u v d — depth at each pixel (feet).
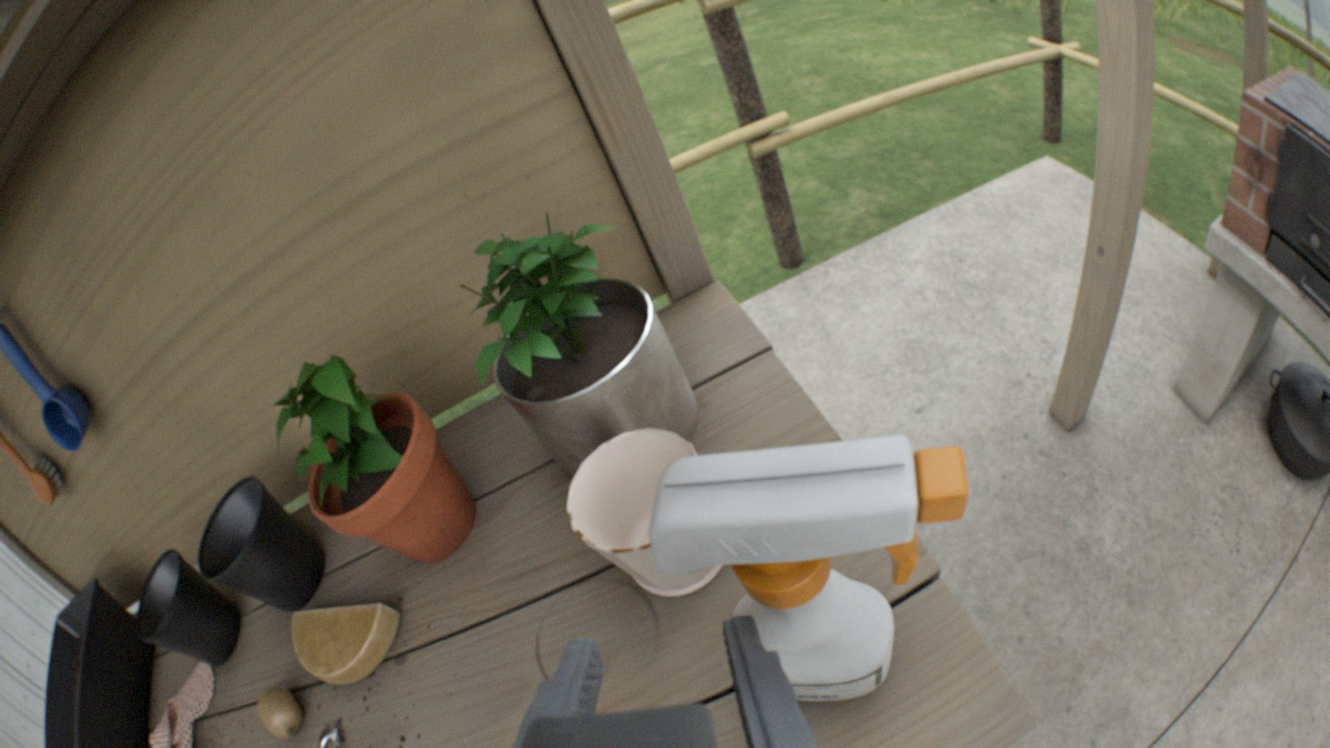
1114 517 3.182
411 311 1.657
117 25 0.670
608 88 1.393
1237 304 2.464
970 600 3.317
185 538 1.810
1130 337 4.060
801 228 6.793
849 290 5.771
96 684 1.086
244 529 1.563
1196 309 3.864
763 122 4.849
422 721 1.142
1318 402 2.114
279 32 0.978
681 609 1.179
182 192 1.099
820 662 0.720
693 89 11.978
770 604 0.582
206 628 1.361
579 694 0.485
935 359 4.795
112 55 0.718
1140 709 2.203
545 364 1.415
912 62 10.001
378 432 1.336
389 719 1.165
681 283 1.889
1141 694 2.268
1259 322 2.407
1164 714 2.070
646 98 12.574
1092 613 2.834
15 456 1.030
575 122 1.472
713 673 1.054
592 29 1.268
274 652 1.422
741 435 1.448
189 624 1.289
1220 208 4.565
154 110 0.908
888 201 6.622
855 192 6.979
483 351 1.131
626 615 1.209
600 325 1.446
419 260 1.564
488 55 1.262
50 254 0.909
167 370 1.380
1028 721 0.745
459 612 1.346
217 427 1.594
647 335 1.247
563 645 1.201
